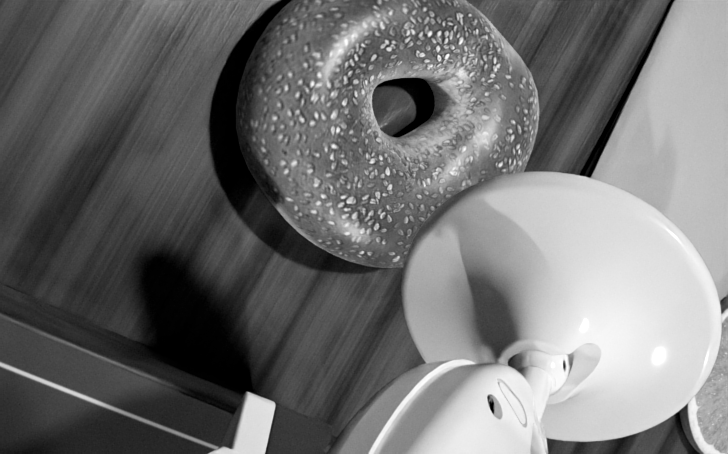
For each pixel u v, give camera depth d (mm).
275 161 313
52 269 313
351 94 315
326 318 356
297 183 315
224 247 336
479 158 342
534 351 234
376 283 362
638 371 245
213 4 319
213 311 338
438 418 188
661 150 403
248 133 315
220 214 333
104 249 319
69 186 311
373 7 314
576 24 376
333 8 311
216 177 330
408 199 330
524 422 207
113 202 317
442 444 182
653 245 231
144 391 266
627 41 387
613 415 257
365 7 314
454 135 340
